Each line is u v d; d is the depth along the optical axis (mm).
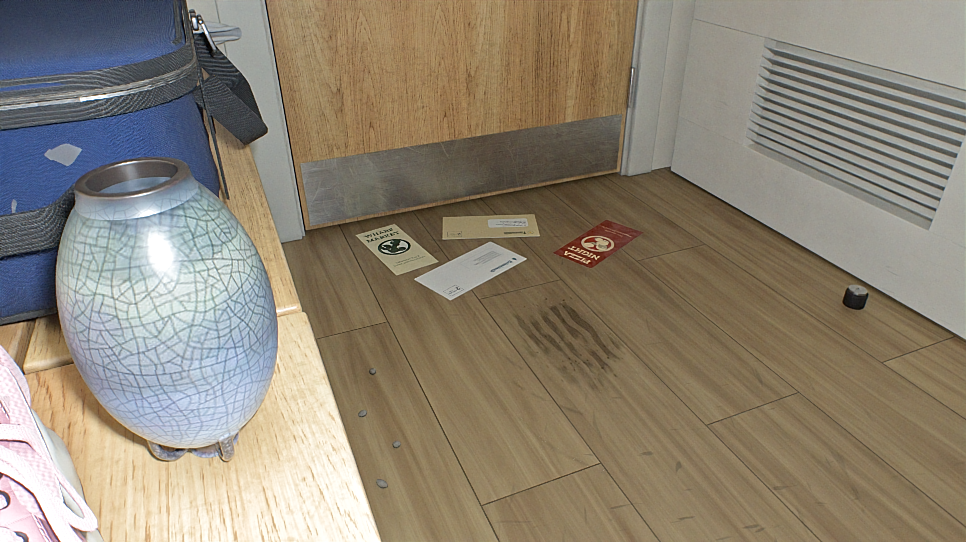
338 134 1407
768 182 1455
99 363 258
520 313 1214
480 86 1484
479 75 1470
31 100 340
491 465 901
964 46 1022
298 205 1443
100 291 246
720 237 1460
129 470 321
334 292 1281
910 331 1155
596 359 1096
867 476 879
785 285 1287
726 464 899
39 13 470
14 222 341
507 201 1631
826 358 1093
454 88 1461
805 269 1339
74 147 371
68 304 253
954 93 1106
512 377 1059
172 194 254
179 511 300
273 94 1297
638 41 1586
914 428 954
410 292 1278
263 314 288
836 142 1275
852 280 1301
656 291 1273
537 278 1318
